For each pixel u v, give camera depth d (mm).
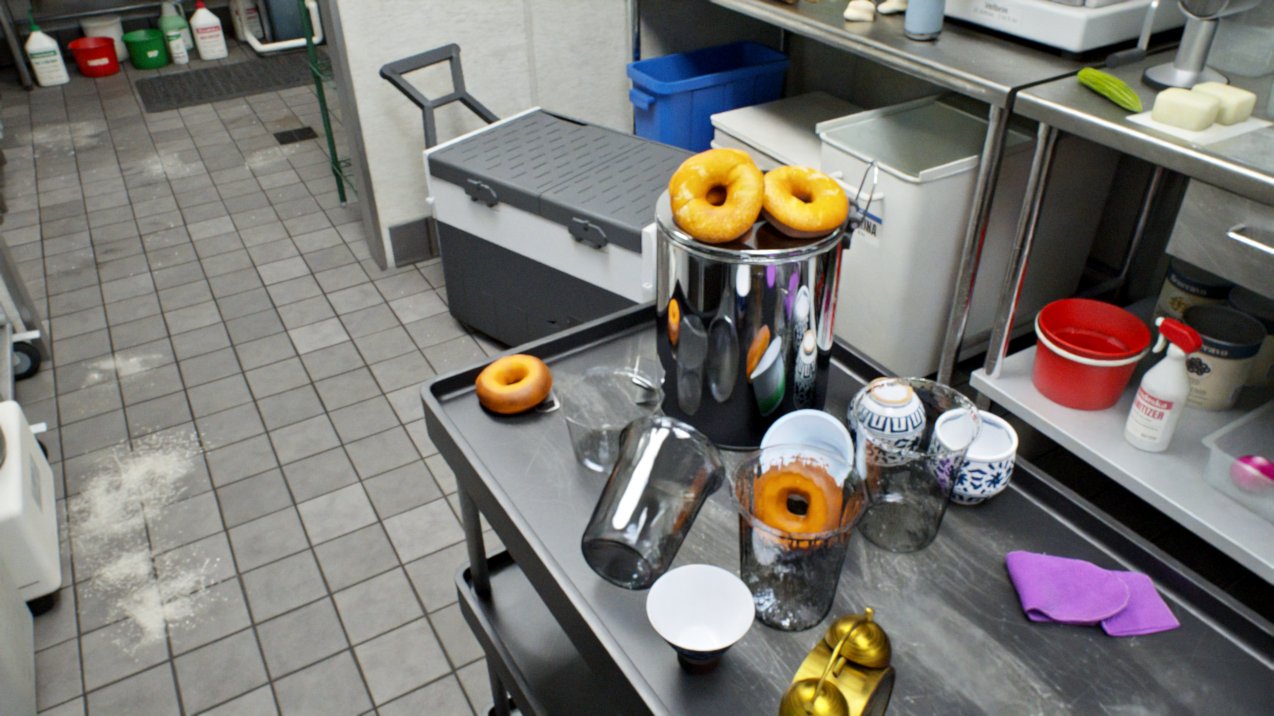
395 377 2601
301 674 1789
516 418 1104
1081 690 780
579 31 3065
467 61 2920
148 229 3419
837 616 850
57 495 2227
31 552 1831
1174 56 1922
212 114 4438
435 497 2192
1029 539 924
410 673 1785
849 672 659
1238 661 800
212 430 2423
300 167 3877
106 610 1932
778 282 921
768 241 915
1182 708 764
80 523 2148
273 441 2379
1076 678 790
